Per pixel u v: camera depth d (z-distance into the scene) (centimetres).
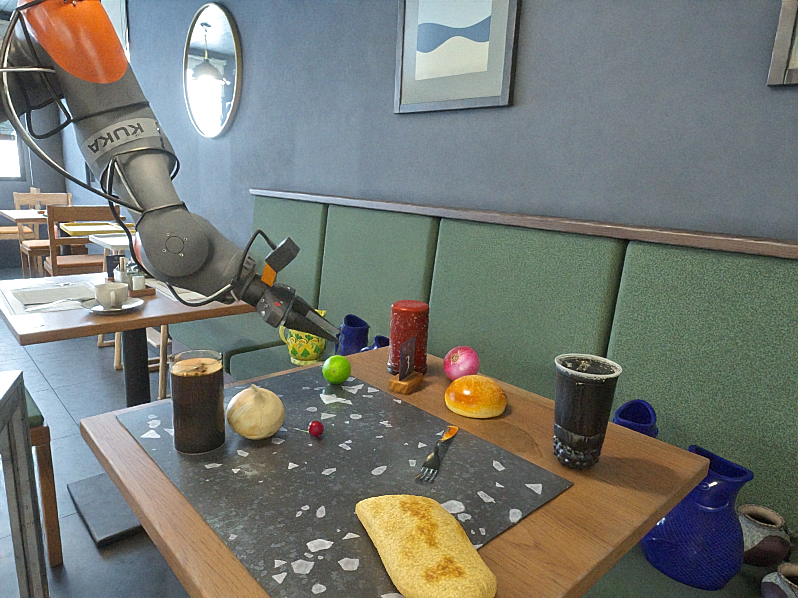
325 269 220.6
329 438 82.2
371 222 199.0
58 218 345.8
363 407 93.6
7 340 343.5
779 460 108.4
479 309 163.1
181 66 327.6
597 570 58.7
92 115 84.4
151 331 281.2
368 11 199.8
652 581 96.1
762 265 109.9
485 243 161.0
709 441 117.7
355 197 215.8
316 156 235.2
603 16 136.3
